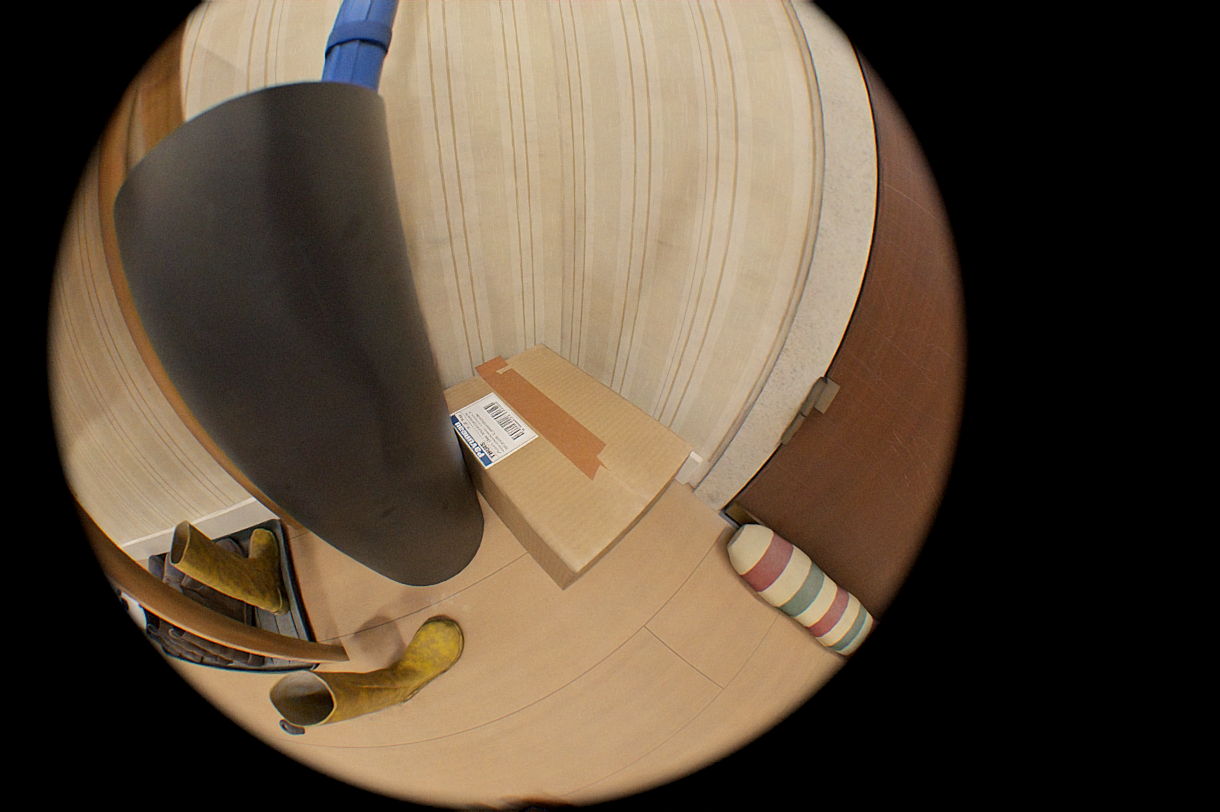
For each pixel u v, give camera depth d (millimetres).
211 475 253
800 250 159
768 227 181
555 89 306
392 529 186
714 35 101
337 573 292
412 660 177
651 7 122
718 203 218
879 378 99
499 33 220
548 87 299
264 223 73
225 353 79
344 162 94
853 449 130
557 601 271
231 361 82
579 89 277
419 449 187
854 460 127
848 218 95
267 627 172
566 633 231
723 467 303
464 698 155
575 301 482
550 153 360
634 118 245
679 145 221
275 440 107
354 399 131
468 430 353
